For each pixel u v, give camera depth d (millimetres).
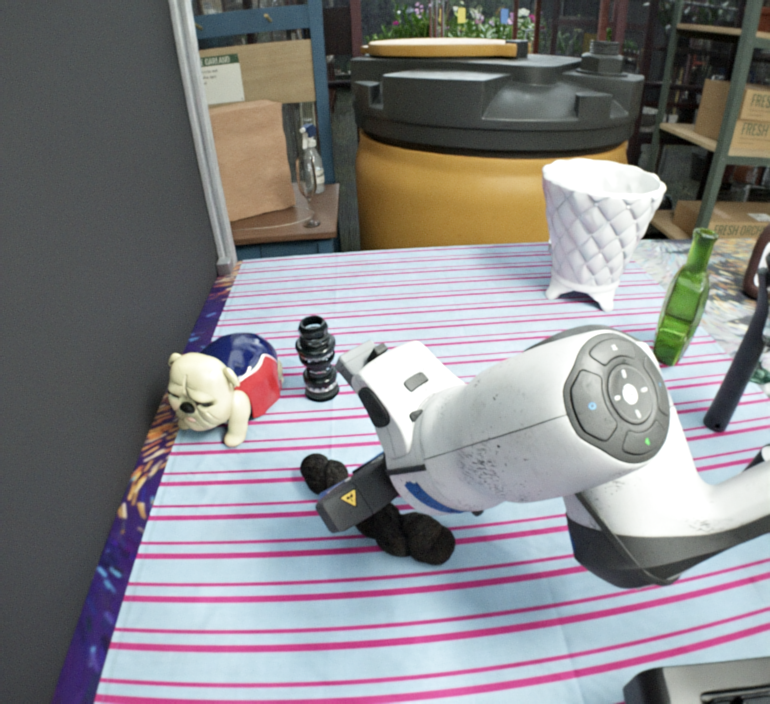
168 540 468
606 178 807
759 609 372
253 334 634
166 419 619
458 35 7055
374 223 1563
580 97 1137
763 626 359
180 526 482
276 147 1546
